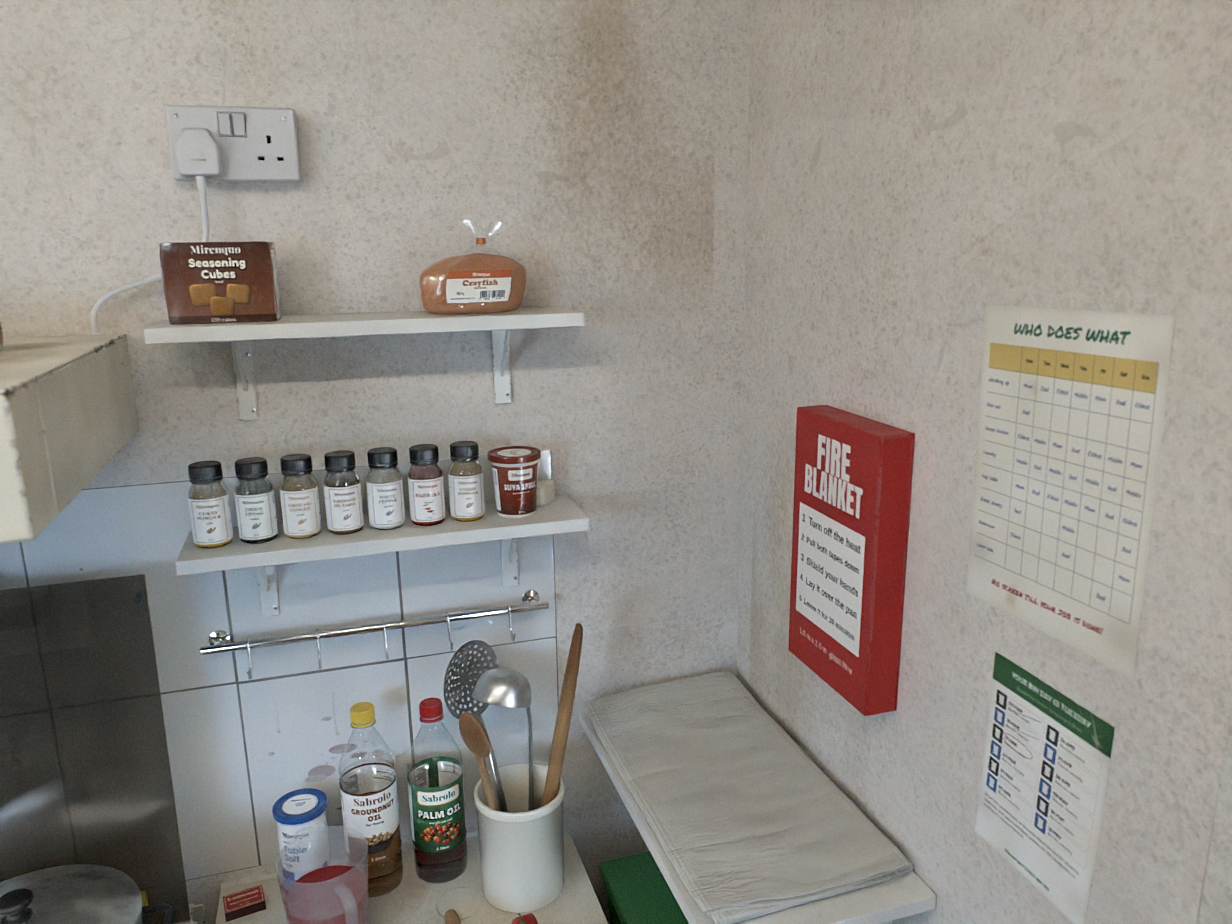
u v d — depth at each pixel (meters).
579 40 1.227
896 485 1.012
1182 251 0.675
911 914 1.029
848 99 1.075
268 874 1.359
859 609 1.062
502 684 1.277
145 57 1.080
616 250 1.308
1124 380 0.733
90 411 0.939
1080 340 0.773
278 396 1.211
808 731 1.306
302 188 1.164
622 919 1.319
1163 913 0.742
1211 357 0.660
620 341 1.341
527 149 1.239
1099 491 0.767
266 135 1.107
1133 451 0.731
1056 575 0.822
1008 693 0.895
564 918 1.268
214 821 1.313
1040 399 0.822
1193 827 0.708
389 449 1.200
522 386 1.311
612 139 1.271
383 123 1.176
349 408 1.243
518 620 1.390
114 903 1.074
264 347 1.192
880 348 1.056
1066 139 0.770
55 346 0.996
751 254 1.351
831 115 1.113
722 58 1.293
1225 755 0.658
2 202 1.068
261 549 1.135
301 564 1.269
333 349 1.219
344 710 1.336
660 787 1.223
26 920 1.026
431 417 1.280
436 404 1.278
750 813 1.168
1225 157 0.637
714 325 1.381
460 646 1.370
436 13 1.166
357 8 1.137
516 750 1.439
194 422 1.186
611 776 1.290
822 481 1.119
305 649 1.298
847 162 1.088
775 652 1.388
